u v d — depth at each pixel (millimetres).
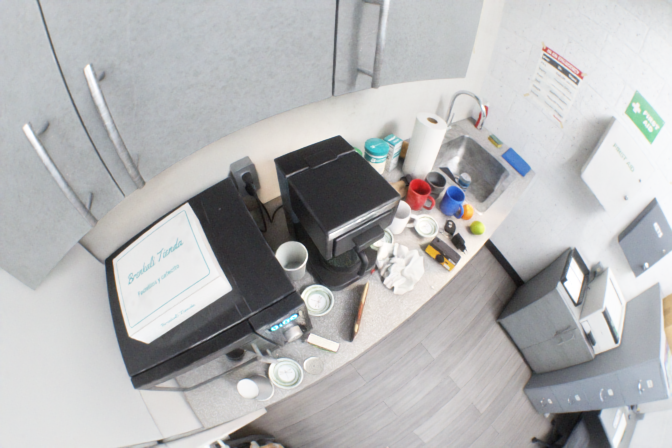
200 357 358
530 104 954
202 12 131
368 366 1395
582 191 853
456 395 1232
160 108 190
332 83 328
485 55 949
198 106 225
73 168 132
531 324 1158
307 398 1254
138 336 308
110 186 196
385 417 1180
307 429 1118
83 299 295
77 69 67
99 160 162
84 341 227
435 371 1356
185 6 112
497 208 965
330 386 1311
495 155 1189
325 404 1236
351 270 742
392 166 1018
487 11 634
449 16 289
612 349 458
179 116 217
